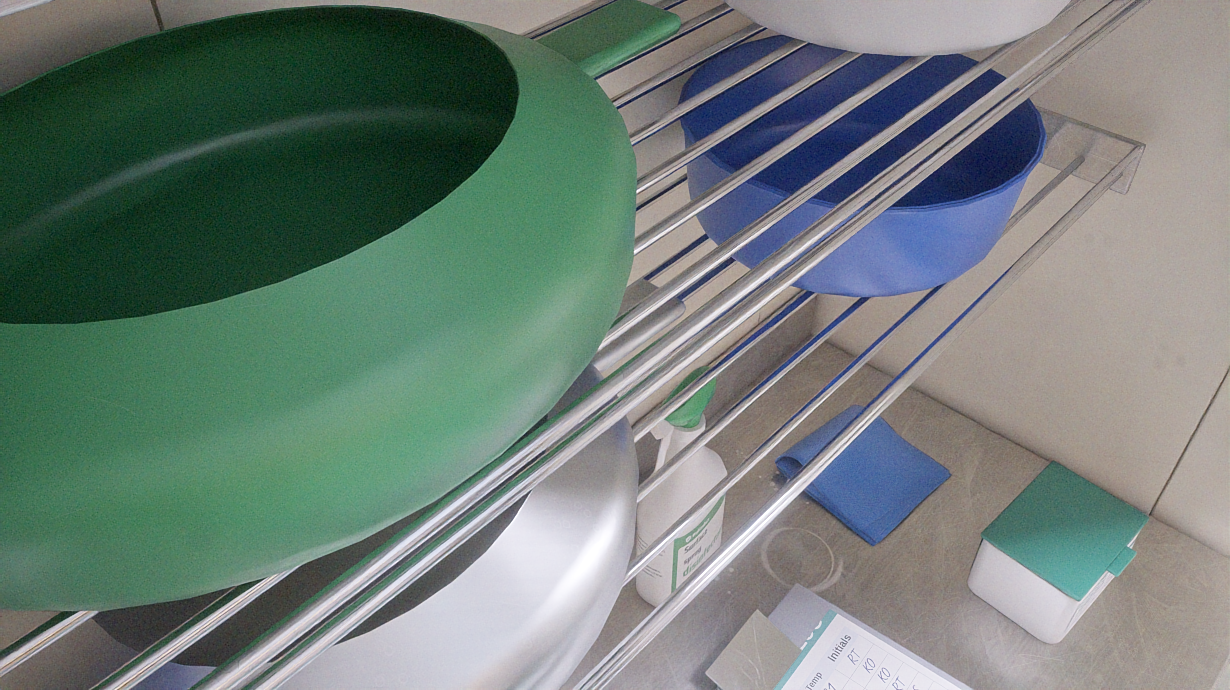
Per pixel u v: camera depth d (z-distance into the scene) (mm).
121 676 334
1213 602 1049
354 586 328
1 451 301
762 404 1266
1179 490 1099
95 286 480
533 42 499
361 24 540
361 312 334
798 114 958
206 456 308
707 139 585
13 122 477
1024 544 992
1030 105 813
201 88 538
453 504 351
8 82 491
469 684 467
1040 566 973
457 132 575
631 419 1128
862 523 1118
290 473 319
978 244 767
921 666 993
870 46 643
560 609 499
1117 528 1006
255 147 564
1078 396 1129
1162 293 1000
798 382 1295
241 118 558
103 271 489
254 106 558
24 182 493
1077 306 1073
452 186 542
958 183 902
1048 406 1164
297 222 518
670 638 1021
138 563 319
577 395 590
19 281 483
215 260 495
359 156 565
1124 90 928
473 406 355
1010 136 842
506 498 390
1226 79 864
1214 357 996
